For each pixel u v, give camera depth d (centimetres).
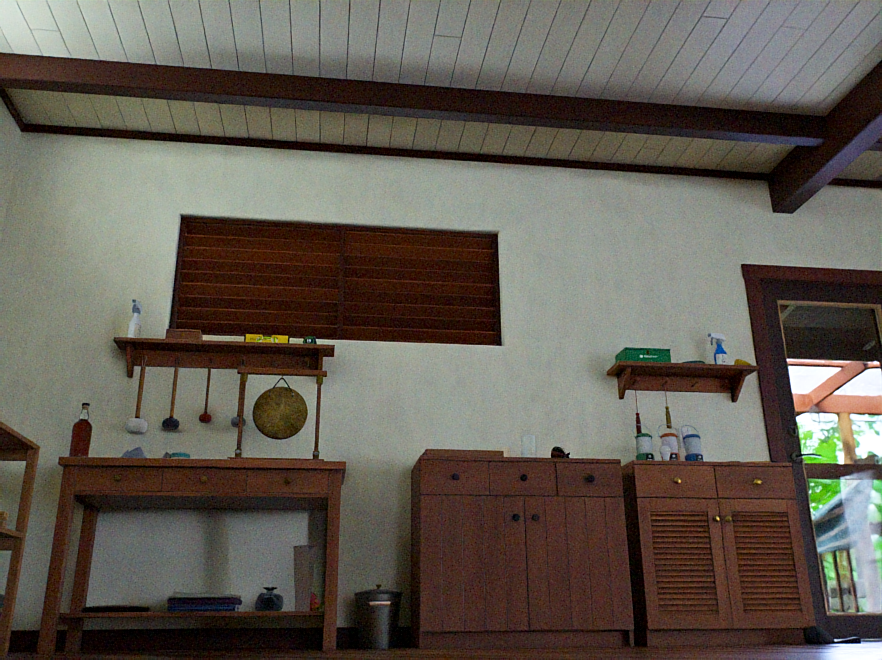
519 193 491.8
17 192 448.8
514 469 392.7
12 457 342.6
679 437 453.2
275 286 461.5
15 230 441.5
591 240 487.8
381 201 477.4
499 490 388.4
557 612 373.3
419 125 466.9
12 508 395.0
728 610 391.5
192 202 461.0
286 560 404.1
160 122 462.1
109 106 447.5
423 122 464.2
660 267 488.0
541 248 481.4
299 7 376.9
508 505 386.6
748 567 400.2
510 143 485.2
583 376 458.0
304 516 412.3
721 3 376.8
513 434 441.3
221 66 416.2
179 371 428.1
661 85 434.0
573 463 397.7
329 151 482.5
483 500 385.7
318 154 482.1
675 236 496.6
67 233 444.9
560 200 494.1
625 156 499.8
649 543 397.1
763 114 455.4
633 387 458.0
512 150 492.4
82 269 439.3
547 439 443.0
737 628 391.4
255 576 399.7
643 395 459.1
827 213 517.5
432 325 464.5
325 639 350.2
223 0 372.3
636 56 411.6
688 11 381.5
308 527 410.7
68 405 414.7
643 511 402.0
